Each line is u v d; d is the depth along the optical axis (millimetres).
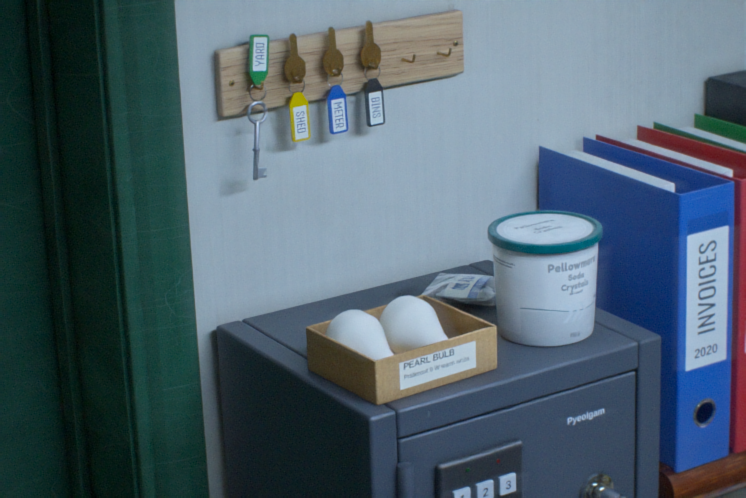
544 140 2279
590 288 1993
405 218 2203
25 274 2148
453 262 2254
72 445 2209
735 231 2128
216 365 2121
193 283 2057
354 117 2134
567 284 1969
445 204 2227
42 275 2159
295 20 2065
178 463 2104
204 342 2106
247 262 2109
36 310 2166
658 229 2104
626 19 2298
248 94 2042
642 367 2006
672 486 2153
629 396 2009
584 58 2280
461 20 2159
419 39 2136
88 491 2219
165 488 2109
